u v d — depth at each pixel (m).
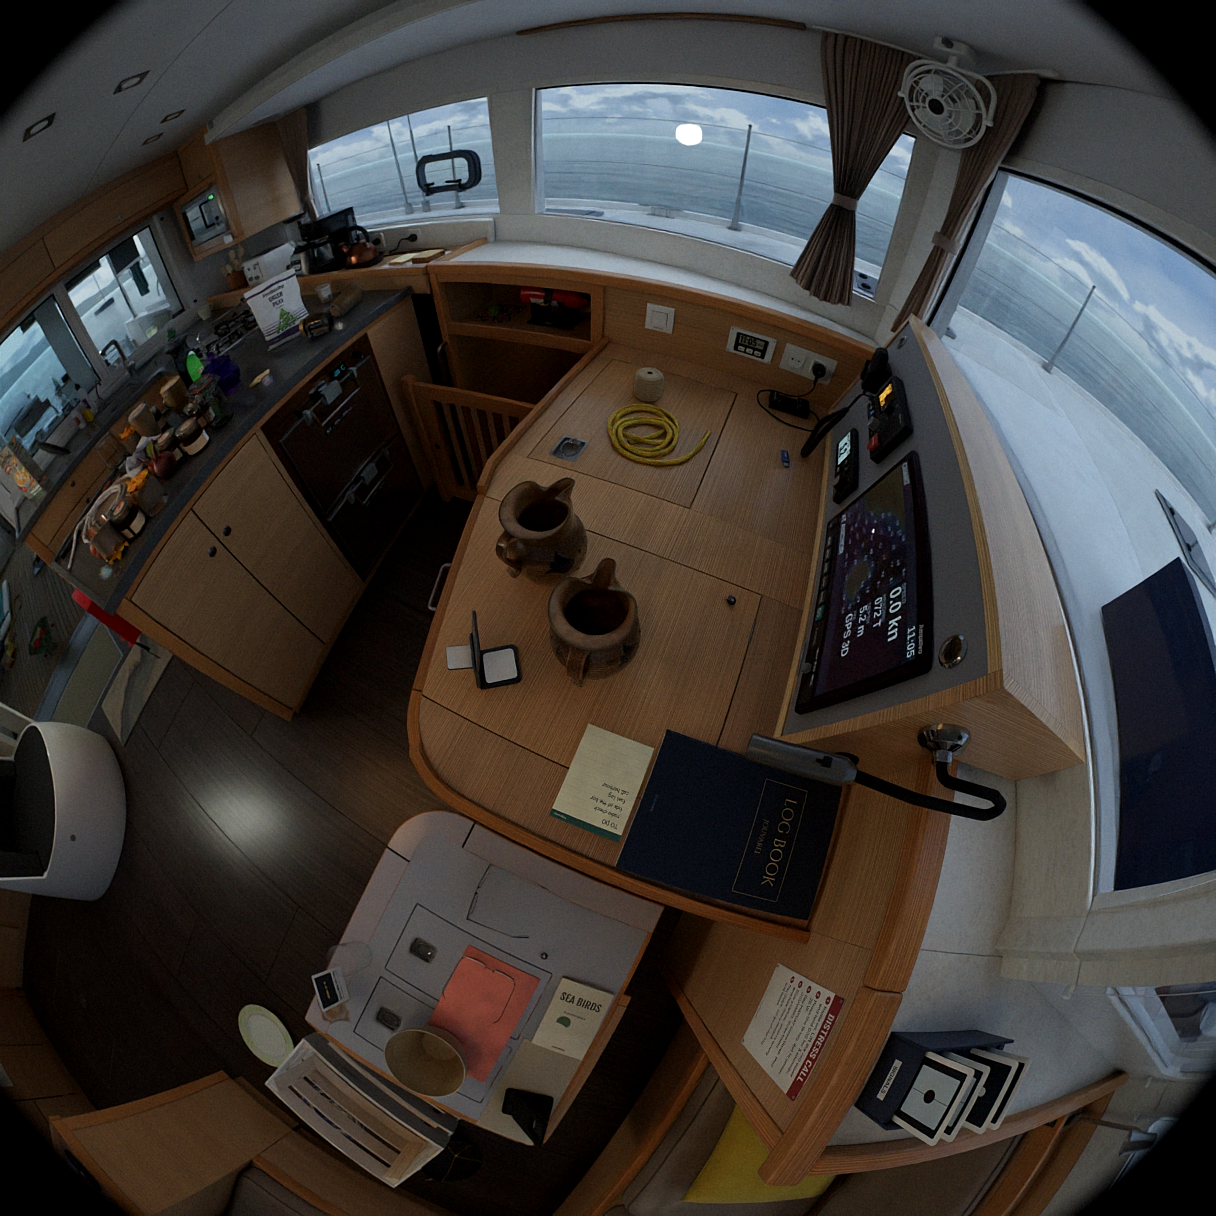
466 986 0.707
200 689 1.398
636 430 0.992
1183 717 0.269
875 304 0.897
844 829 0.543
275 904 1.025
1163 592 0.376
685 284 1.064
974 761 0.372
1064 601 0.378
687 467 0.931
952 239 0.525
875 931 0.347
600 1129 0.706
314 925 1.013
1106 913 0.161
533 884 0.845
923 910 0.308
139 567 0.632
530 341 1.317
